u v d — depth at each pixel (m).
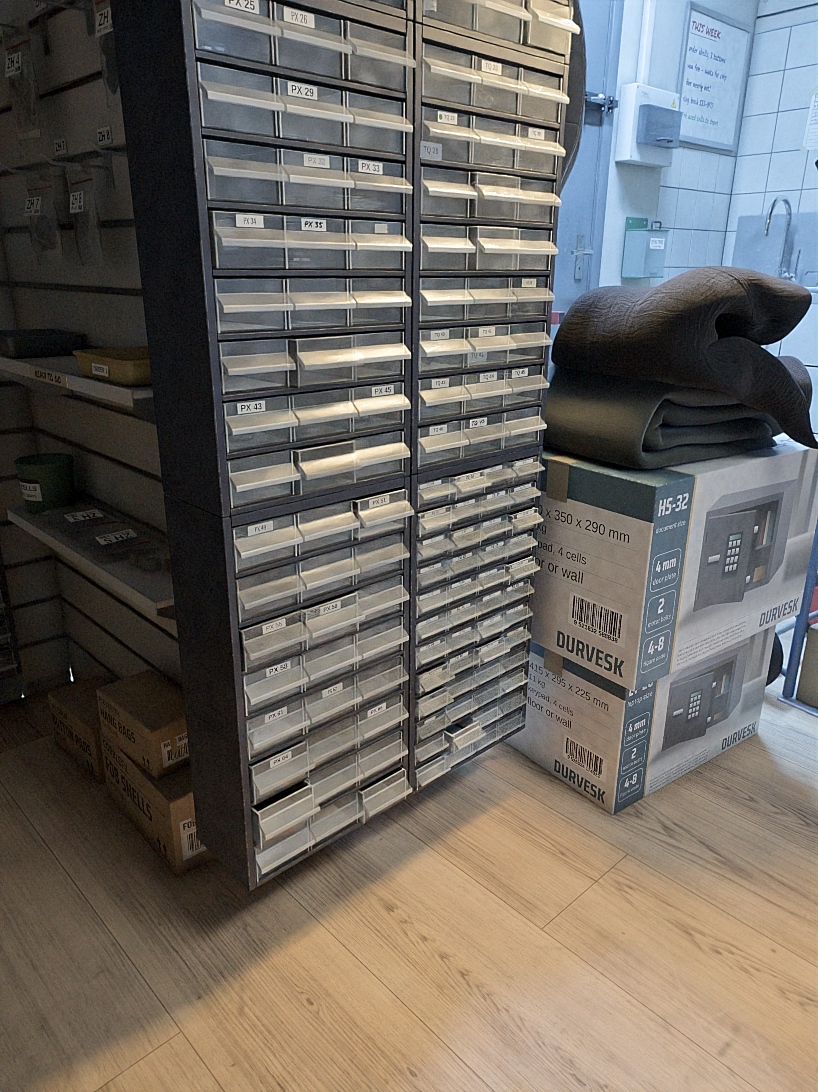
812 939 1.214
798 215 3.332
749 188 3.453
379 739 1.224
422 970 1.151
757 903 1.280
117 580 1.207
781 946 1.201
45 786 1.551
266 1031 1.061
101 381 1.097
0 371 1.444
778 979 1.146
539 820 1.462
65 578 1.809
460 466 1.195
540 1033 1.061
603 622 1.344
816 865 1.363
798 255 3.286
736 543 1.395
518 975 1.145
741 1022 1.081
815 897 1.294
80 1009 1.093
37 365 1.260
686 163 3.215
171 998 1.108
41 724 1.759
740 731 1.692
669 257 3.303
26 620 1.830
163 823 1.309
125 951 1.182
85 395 1.483
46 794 1.528
